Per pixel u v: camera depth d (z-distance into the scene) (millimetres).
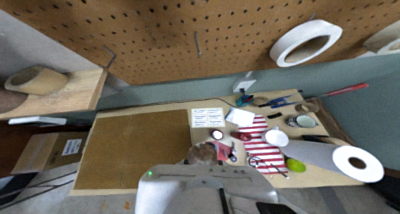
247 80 421
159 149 549
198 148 242
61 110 249
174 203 81
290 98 614
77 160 970
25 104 272
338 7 181
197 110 645
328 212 940
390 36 210
